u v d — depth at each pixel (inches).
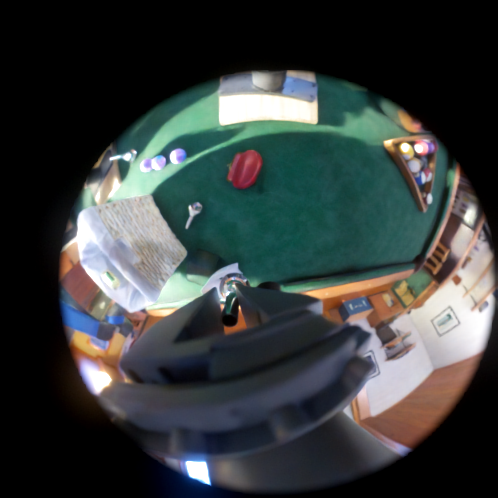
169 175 4.87
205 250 12.03
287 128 3.82
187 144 3.27
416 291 49.17
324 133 3.92
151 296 5.92
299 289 16.40
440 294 33.45
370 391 40.61
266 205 9.38
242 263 14.16
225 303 3.28
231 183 7.35
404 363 42.99
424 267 41.93
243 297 2.21
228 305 3.09
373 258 15.11
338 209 9.79
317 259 14.73
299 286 16.06
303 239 12.45
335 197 8.82
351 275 15.64
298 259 14.52
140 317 87.54
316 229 11.58
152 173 3.78
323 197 8.91
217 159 5.36
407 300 63.48
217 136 3.62
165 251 8.20
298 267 15.51
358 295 80.42
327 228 11.50
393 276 16.48
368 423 19.61
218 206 8.72
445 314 26.83
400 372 39.89
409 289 59.21
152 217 6.17
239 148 4.99
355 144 4.14
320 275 17.03
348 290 17.76
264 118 2.85
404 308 60.90
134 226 4.30
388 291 77.44
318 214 10.29
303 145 5.11
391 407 23.82
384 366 49.40
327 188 8.19
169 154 3.24
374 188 7.36
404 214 8.83
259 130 3.87
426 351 37.62
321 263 15.29
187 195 7.07
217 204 8.56
